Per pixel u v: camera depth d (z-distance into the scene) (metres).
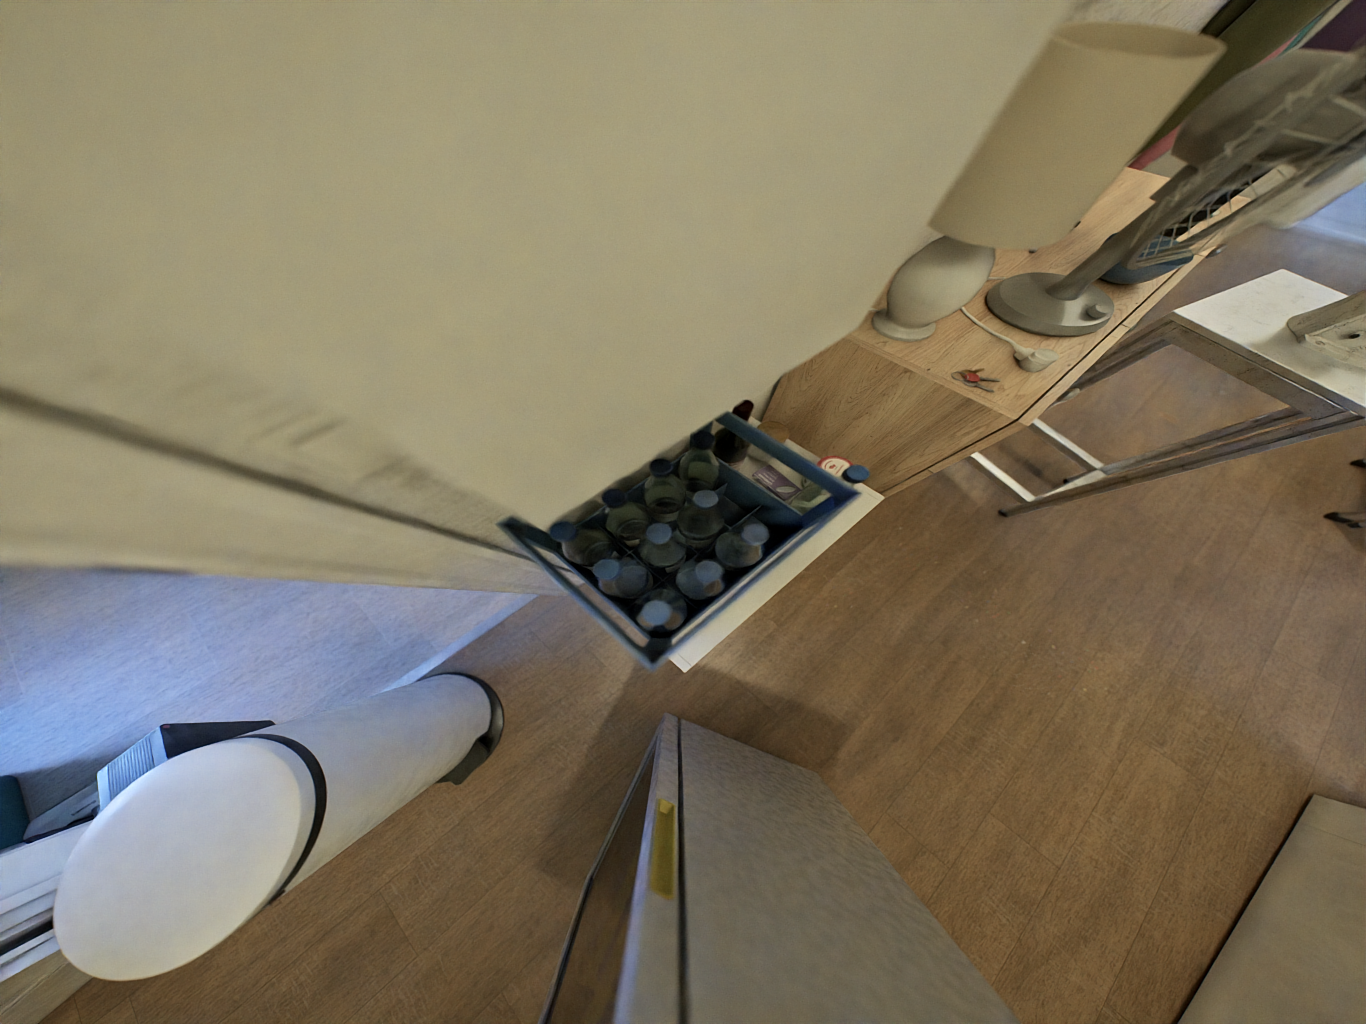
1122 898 0.884
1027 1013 0.799
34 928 0.631
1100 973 0.827
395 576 0.464
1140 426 1.563
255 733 0.605
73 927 0.465
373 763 0.657
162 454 0.208
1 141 0.060
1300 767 1.005
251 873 0.488
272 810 0.519
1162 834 0.939
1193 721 1.056
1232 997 0.776
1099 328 0.637
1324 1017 0.702
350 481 0.313
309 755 0.584
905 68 0.171
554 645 1.150
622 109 0.112
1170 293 1.995
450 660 1.129
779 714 1.063
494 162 0.103
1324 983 0.732
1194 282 2.042
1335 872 0.841
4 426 0.161
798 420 0.912
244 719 1.055
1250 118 0.402
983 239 0.433
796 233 0.220
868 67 0.158
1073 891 0.889
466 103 0.090
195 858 0.493
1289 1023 0.716
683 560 0.615
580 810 0.960
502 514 0.540
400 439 0.157
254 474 0.260
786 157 0.168
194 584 1.238
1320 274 2.079
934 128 0.224
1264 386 0.713
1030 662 1.129
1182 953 0.841
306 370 0.114
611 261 0.153
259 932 0.855
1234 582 1.247
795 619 1.188
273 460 0.265
